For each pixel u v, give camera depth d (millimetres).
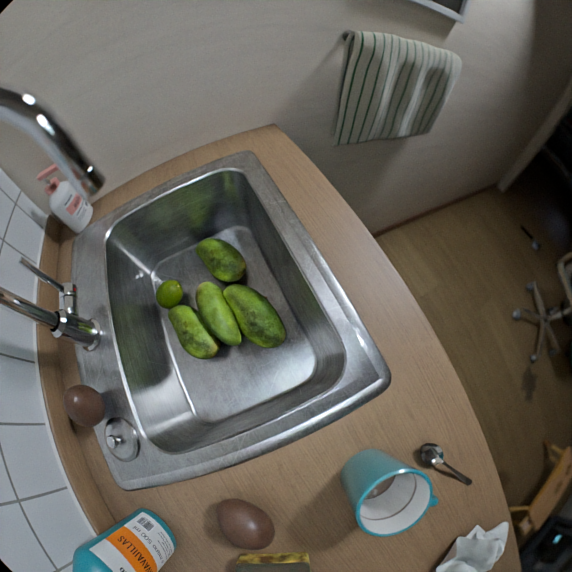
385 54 317
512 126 854
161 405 315
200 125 399
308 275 326
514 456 849
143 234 431
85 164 104
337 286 319
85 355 267
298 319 471
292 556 167
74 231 349
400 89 427
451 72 381
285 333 443
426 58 337
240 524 160
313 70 380
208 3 172
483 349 1155
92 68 170
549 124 871
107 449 216
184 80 293
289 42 300
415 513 141
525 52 320
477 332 1198
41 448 138
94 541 79
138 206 376
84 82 181
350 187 862
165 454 226
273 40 286
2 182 169
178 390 395
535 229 1591
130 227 397
